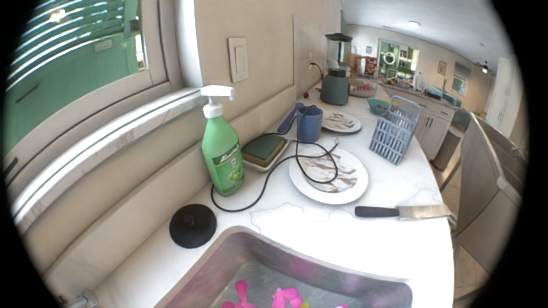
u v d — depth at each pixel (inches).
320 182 12.96
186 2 8.41
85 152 4.73
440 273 3.29
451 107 37.41
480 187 6.61
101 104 7.14
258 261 14.40
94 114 6.79
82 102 5.66
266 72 20.15
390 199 10.53
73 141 5.27
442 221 6.65
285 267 11.70
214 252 9.53
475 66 67.16
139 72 9.34
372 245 7.63
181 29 10.06
